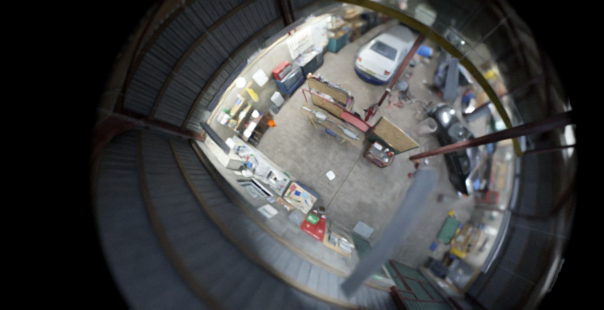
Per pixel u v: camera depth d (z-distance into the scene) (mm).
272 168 3270
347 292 795
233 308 447
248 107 3030
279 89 3929
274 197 2906
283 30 1681
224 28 890
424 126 3576
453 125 3387
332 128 3445
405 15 920
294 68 3300
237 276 779
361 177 4174
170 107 984
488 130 3999
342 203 4141
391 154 3232
